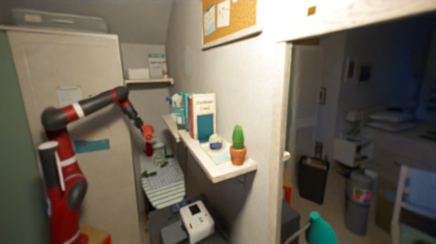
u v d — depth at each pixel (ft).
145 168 5.708
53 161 3.387
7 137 4.647
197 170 4.922
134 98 7.435
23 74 4.485
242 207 2.821
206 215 3.090
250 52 2.256
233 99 2.753
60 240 3.555
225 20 2.658
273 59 1.906
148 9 5.724
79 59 4.906
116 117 5.518
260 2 1.933
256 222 2.503
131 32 6.501
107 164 5.629
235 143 2.225
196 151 2.711
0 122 4.550
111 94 4.023
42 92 4.700
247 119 2.456
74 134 5.132
